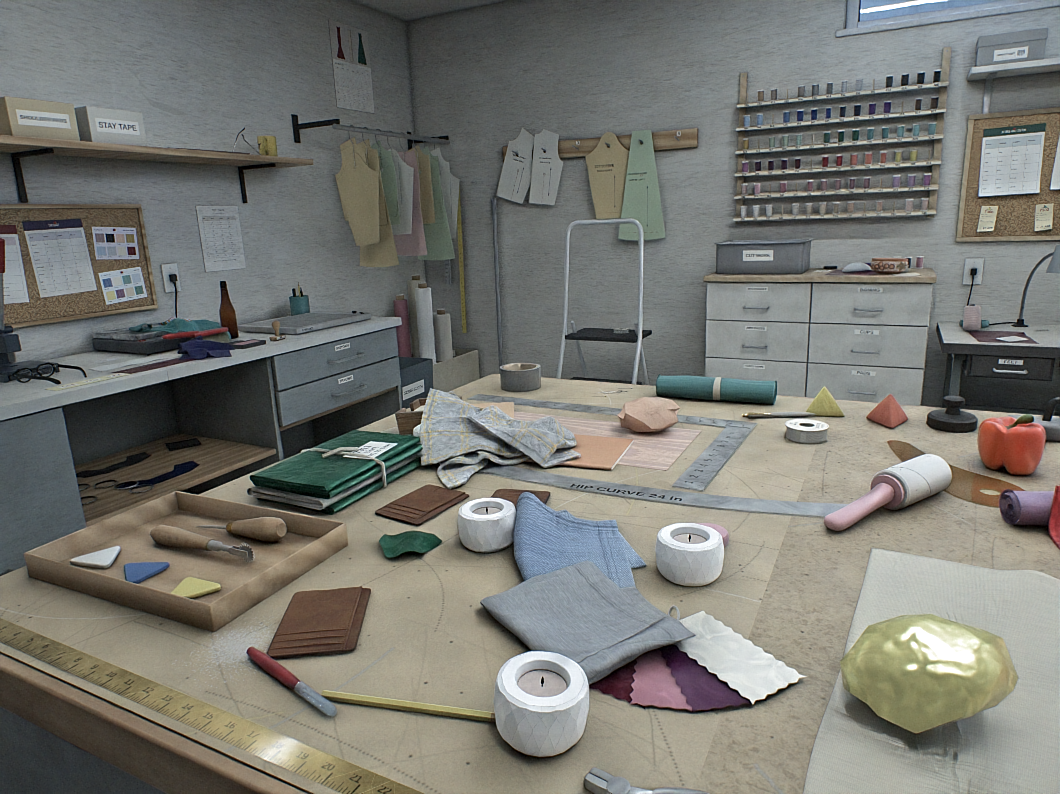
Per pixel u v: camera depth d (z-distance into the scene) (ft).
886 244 10.577
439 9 12.772
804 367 10.028
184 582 2.472
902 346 9.387
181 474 7.957
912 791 1.507
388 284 13.549
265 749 1.703
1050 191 9.498
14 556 6.101
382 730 1.754
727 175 11.393
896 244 10.516
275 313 11.121
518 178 12.962
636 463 3.567
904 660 1.665
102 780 1.979
